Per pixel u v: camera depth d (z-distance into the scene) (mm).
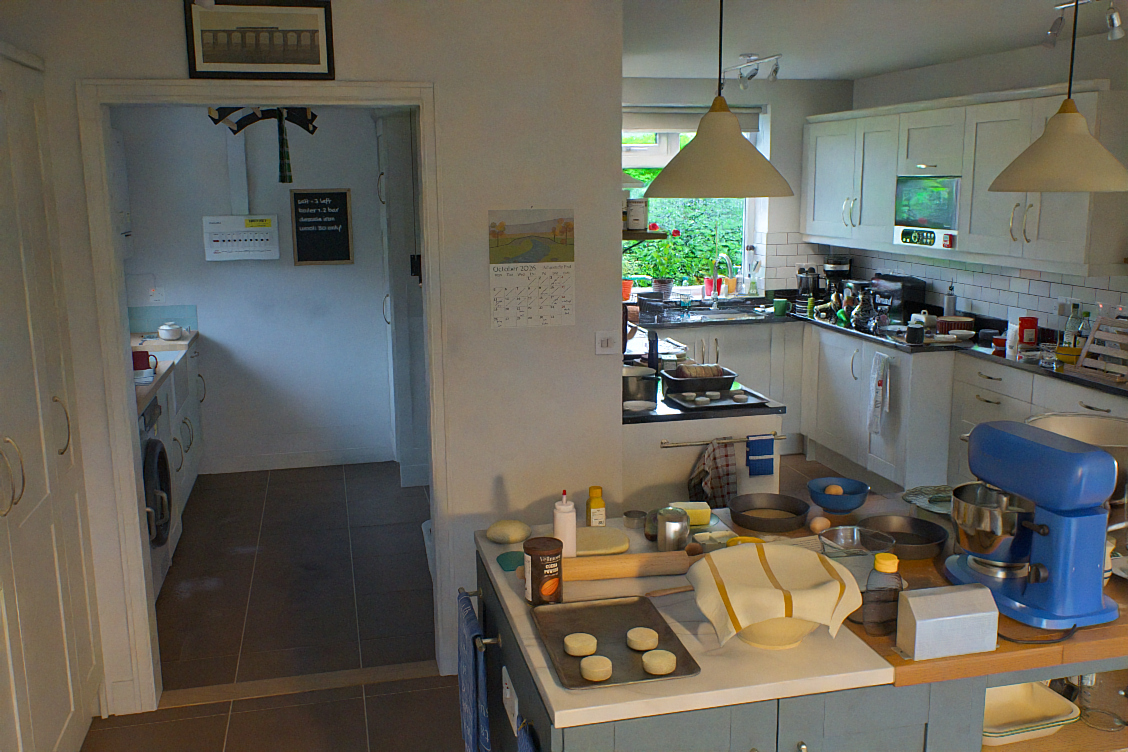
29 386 2760
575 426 3643
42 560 2792
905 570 2233
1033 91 4534
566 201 3487
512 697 2076
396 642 3961
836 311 6372
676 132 6642
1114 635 1909
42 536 2779
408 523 5328
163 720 3406
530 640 1916
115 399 3256
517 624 1985
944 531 2371
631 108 6521
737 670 1791
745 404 3881
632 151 6752
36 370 2812
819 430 6230
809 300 6622
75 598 3088
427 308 3432
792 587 1843
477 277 3464
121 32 3079
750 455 3813
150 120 5839
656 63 5663
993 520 2047
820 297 6989
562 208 3484
